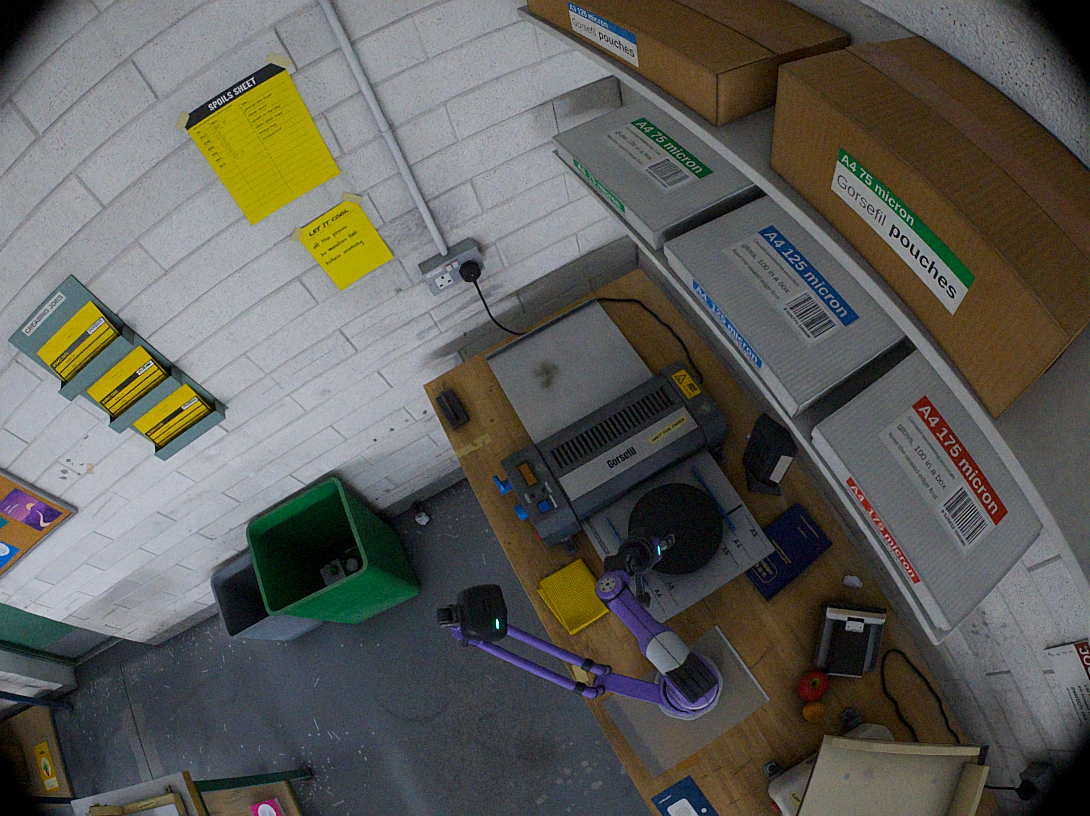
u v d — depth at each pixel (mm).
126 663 2234
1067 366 361
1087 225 278
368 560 1725
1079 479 318
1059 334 258
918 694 965
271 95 832
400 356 1593
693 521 1165
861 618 1048
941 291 367
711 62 505
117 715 2103
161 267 975
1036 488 329
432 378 1738
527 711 1900
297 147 947
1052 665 593
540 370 1446
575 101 1166
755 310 780
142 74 658
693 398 1259
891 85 376
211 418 1317
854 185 408
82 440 1162
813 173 455
